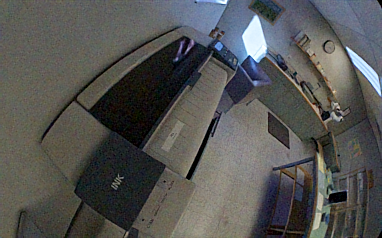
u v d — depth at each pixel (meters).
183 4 0.676
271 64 1.794
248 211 1.339
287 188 1.483
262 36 1.934
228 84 1.718
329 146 2.357
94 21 0.266
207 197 1.306
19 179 0.132
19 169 0.140
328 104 1.919
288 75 1.796
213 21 1.793
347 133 1.718
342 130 1.926
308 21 1.107
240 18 1.866
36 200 0.216
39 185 0.254
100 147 0.329
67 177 0.243
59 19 0.143
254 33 1.975
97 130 0.345
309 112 1.942
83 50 0.307
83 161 0.287
